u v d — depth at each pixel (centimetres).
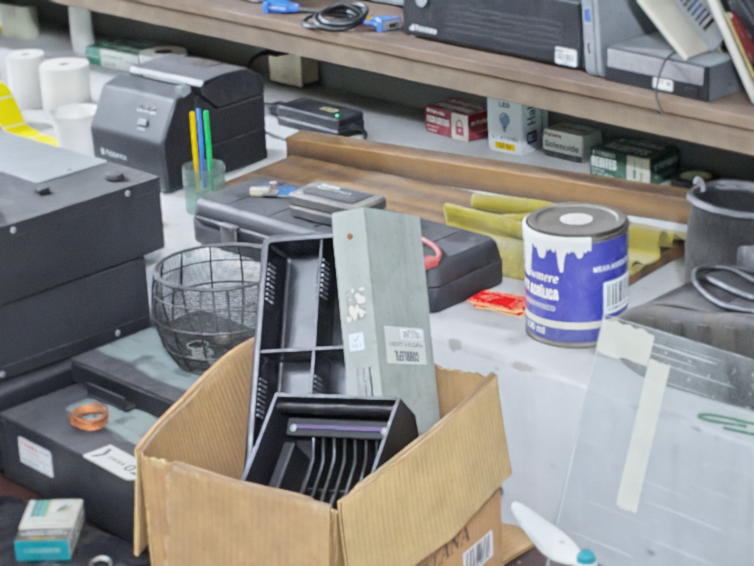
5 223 211.3
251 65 312.4
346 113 273.6
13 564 194.6
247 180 238.7
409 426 174.4
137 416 211.2
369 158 256.8
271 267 193.2
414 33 244.3
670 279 216.7
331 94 295.9
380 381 178.8
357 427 176.0
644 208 235.8
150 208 225.2
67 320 221.4
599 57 222.4
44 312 218.9
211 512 166.2
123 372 215.1
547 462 197.3
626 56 219.4
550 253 196.5
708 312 184.7
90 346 224.6
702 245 201.4
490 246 214.3
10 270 212.7
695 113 212.1
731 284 191.7
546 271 197.5
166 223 242.0
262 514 162.9
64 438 206.8
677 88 215.3
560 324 198.8
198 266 231.4
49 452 208.0
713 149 249.5
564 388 192.5
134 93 254.1
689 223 203.3
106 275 223.8
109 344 222.9
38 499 213.0
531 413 196.9
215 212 230.6
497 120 263.2
